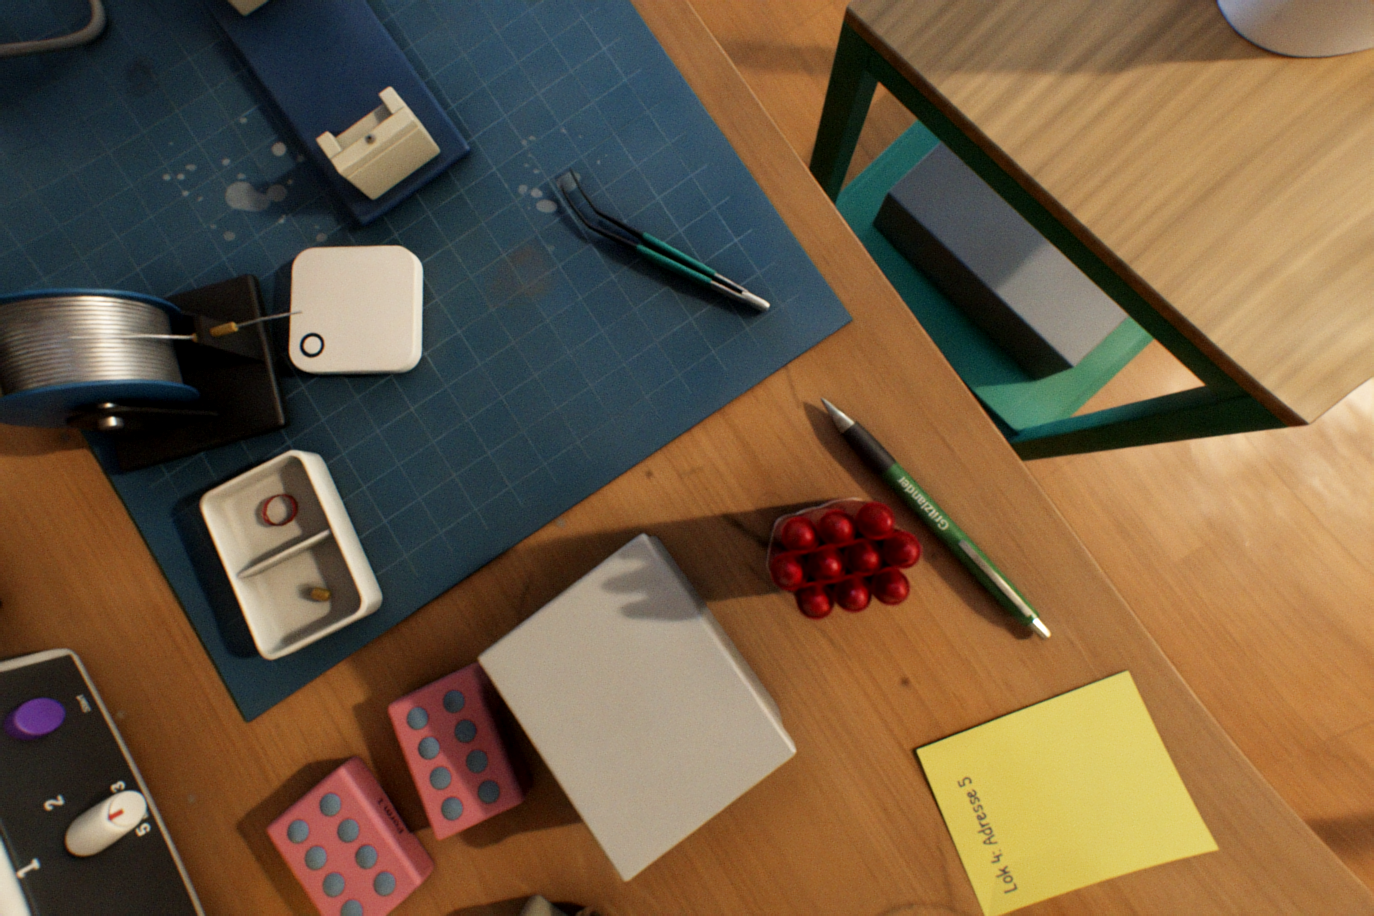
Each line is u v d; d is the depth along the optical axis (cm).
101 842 30.2
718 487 33.9
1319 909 30.7
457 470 34.7
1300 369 48.7
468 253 35.6
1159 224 50.2
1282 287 49.2
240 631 34.7
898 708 32.4
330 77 36.0
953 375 33.5
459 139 35.3
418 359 34.9
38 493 36.3
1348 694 101.0
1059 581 32.4
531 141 35.9
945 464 33.2
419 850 32.8
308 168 36.7
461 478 34.6
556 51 36.3
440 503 34.6
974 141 53.0
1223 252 49.7
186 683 34.9
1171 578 103.7
